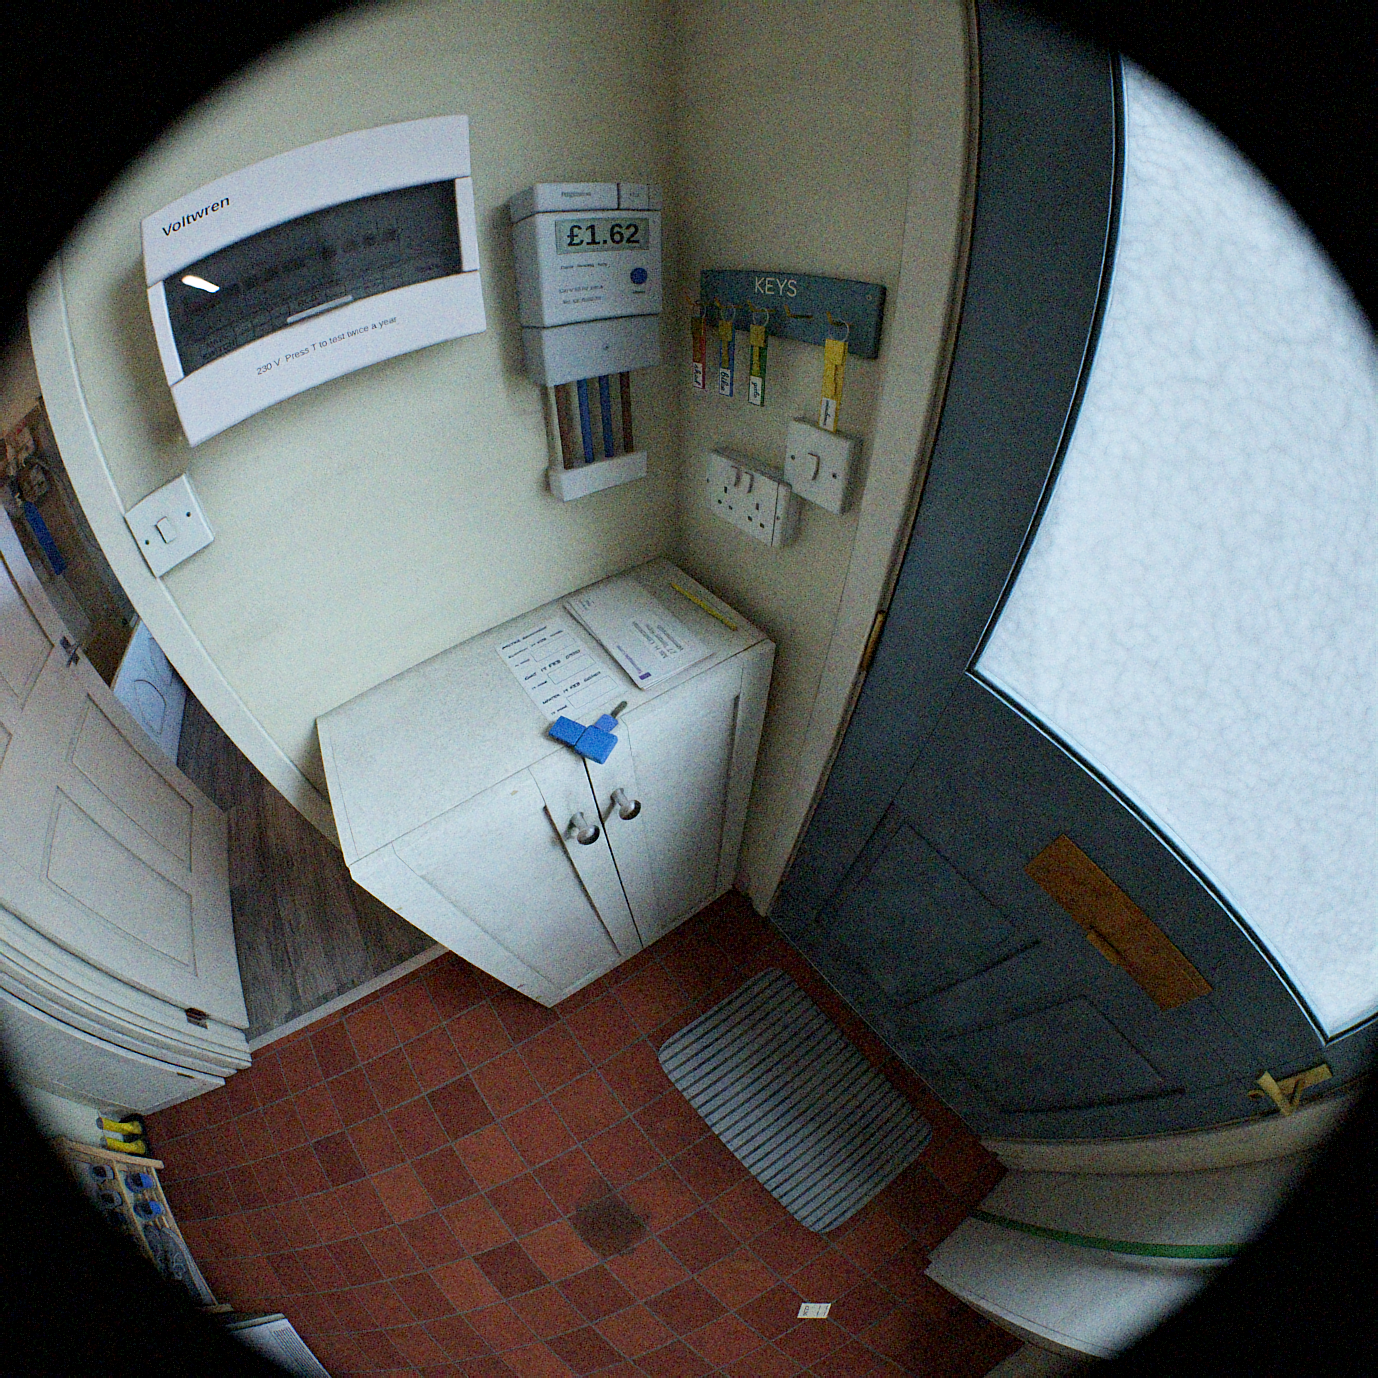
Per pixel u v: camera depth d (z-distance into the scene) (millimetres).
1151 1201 277
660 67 250
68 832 530
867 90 181
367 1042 1009
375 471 456
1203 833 296
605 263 385
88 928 481
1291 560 163
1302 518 142
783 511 550
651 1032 1114
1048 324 237
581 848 687
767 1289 611
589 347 456
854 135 229
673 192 407
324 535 458
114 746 841
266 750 532
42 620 542
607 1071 1037
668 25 193
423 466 490
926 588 475
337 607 520
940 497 409
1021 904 526
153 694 1538
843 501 489
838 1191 795
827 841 878
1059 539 343
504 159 285
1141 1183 341
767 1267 660
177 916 880
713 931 1304
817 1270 640
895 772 644
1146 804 352
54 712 570
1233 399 154
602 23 170
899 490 427
